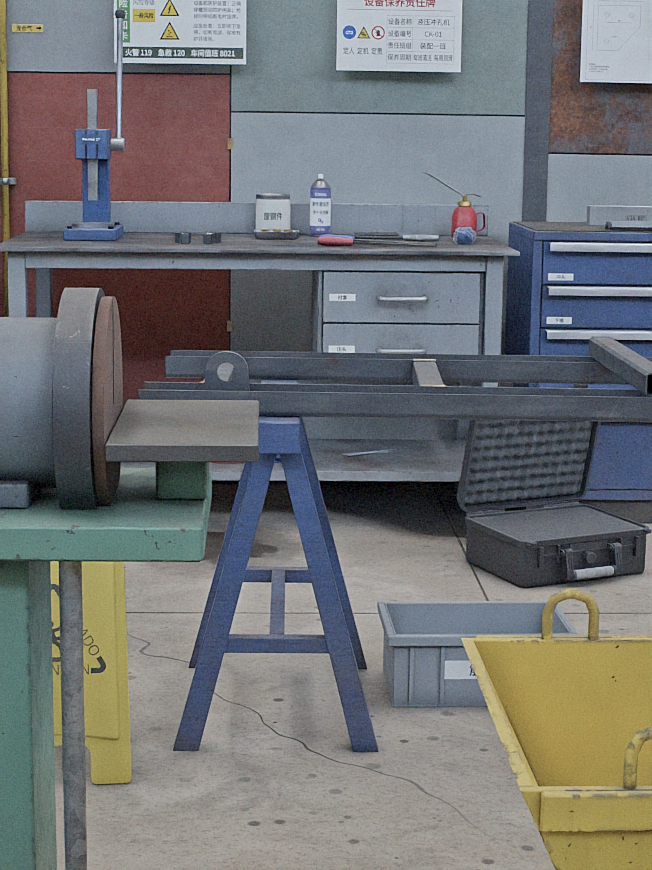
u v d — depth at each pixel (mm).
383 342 4779
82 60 5321
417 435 5586
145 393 3062
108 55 5321
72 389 1798
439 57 5287
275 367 3514
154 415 1970
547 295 4935
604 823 1622
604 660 2116
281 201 5205
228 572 3129
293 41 5335
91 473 1827
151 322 5483
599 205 5468
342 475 4895
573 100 5401
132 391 5523
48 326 1881
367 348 4781
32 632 1901
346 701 3180
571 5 5345
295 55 5343
